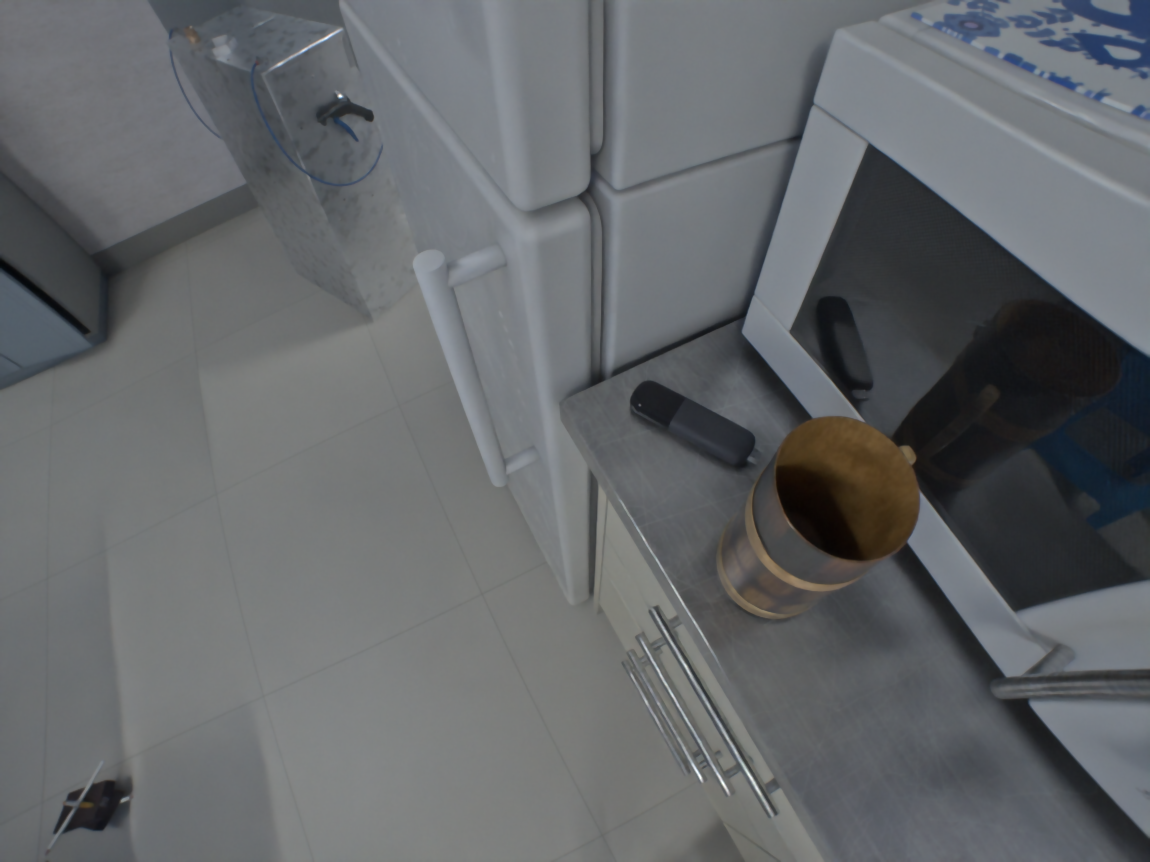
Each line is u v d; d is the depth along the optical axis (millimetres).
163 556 1366
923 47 225
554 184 293
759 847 691
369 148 1325
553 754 1107
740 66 276
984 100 201
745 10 247
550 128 261
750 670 345
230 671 1213
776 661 346
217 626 1268
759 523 282
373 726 1148
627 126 281
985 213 215
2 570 1366
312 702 1176
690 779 1063
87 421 1611
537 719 1145
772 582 299
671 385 455
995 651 313
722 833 1005
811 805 300
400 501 1413
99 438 1574
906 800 296
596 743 1114
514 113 247
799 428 273
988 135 199
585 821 1036
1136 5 225
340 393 1590
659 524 399
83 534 1409
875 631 349
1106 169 174
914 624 348
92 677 1210
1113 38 212
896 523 261
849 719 323
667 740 769
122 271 1977
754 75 285
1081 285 191
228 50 1053
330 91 1137
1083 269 189
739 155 342
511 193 295
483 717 1152
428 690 1185
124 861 1017
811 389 401
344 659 1224
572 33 223
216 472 1486
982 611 312
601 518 711
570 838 1020
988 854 279
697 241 392
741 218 392
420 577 1314
